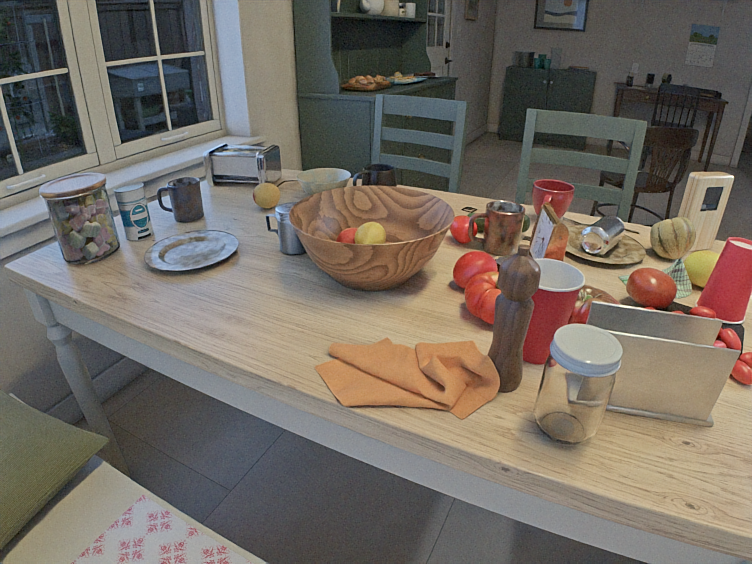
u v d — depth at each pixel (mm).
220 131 2076
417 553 1144
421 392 581
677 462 485
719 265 720
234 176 1482
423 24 3005
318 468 1389
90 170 1544
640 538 508
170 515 747
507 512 591
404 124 2483
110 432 1222
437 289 836
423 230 917
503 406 576
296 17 2082
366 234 829
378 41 2836
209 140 2029
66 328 1041
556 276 647
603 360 449
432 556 1136
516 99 5208
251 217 1155
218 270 904
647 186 2389
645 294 731
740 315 713
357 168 2308
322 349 682
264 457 1423
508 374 586
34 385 1364
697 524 416
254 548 1151
